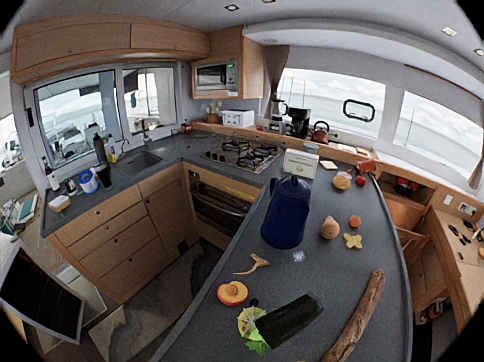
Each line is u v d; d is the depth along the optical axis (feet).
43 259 2.491
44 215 1.432
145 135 4.072
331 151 3.582
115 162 3.418
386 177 3.716
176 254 4.263
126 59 2.715
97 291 2.635
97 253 2.113
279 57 4.201
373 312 0.734
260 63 4.527
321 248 1.517
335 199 2.271
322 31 2.427
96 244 2.100
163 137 5.144
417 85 2.257
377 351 0.384
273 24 2.936
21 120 1.147
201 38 3.723
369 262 1.227
